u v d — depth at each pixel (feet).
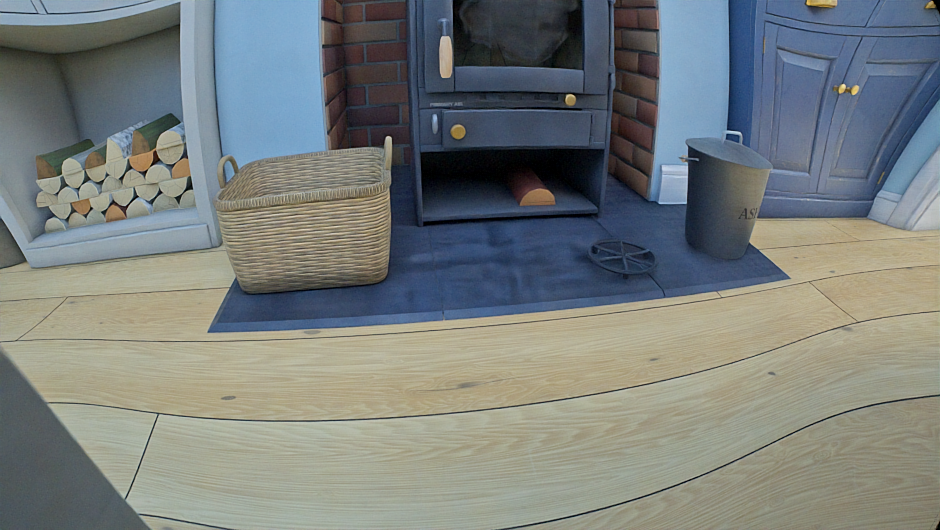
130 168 3.368
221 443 1.684
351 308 2.611
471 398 2.002
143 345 2.250
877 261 3.062
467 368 2.187
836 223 3.981
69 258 3.204
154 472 1.446
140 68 3.697
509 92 3.189
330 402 1.971
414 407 1.954
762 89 3.299
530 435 1.791
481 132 3.273
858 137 3.652
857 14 2.989
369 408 1.945
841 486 1.257
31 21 2.303
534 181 3.906
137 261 3.270
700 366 2.084
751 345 2.180
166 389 1.943
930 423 1.498
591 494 1.490
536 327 2.474
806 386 1.781
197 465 1.544
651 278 2.855
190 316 2.558
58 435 0.351
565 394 1.999
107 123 3.889
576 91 3.168
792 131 3.541
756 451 1.507
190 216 3.343
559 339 2.370
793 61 3.178
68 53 3.421
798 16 2.947
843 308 2.389
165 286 2.890
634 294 2.695
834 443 1.430
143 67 3.702
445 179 4.452
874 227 3.898
